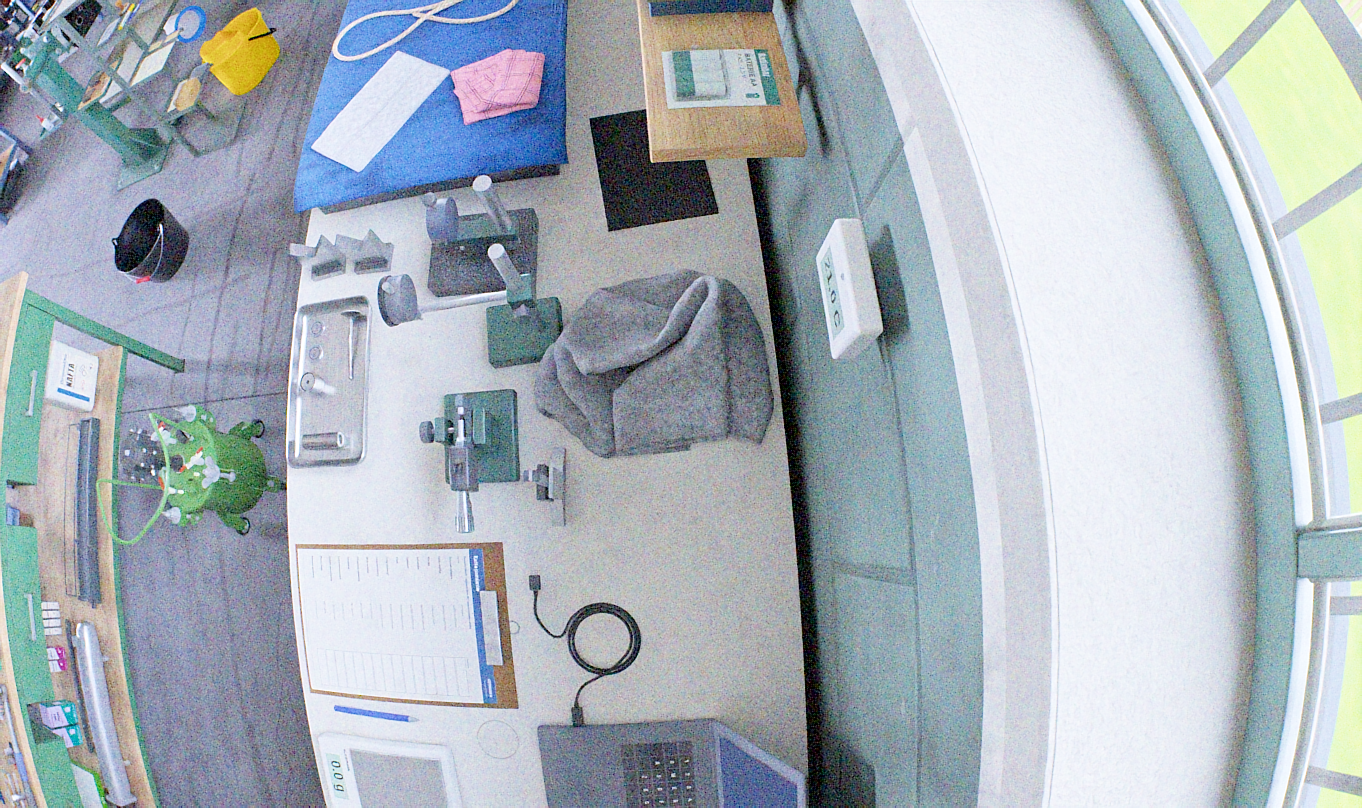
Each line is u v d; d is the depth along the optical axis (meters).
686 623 0.743
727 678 0.728
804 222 0.667
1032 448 0.234
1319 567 0.164
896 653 0.459
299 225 1.856
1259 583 0.210
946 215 0.291
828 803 0.666
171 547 1.623
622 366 0.792
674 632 0.741
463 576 0.750
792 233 0.732
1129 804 0.193
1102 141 0.266
